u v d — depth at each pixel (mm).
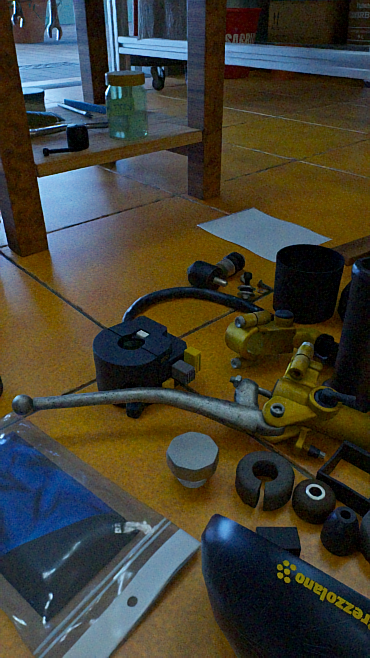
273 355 481
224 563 232
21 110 587
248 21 2028
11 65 559
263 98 1724
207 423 405
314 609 202
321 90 1866
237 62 931
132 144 712
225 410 375
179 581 295
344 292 507
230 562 230
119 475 361
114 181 946
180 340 444
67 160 655
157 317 540
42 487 338
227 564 231
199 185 843
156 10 866
